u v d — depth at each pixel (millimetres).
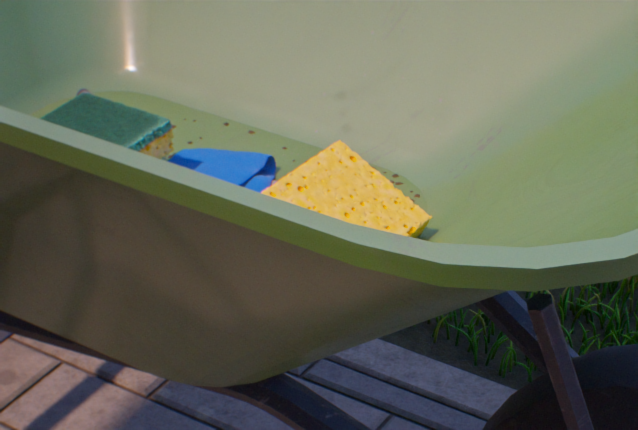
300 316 742
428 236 1088
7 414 1436
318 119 1222
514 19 1146
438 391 1500
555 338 817
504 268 604
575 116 1101
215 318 794
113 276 817
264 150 1200
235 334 804
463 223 1050
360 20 1200
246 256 700
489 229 960
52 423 1429
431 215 1126
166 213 703
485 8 1155
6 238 854
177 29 1273
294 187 1037
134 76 1285
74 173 717
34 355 1515
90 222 763
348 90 1209
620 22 1109
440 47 1173
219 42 1256
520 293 1650
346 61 1208
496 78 1156
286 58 1230
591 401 961
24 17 1257
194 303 790
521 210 951
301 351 815
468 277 607
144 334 878
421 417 1466
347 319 736
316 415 973
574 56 1126
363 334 777
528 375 1507
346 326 751
